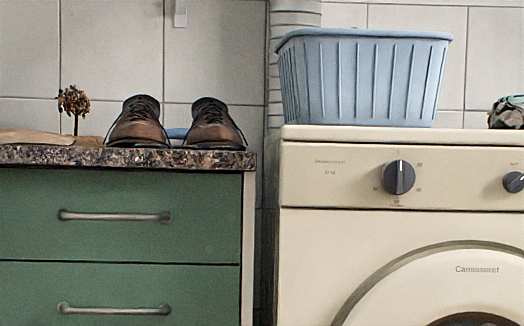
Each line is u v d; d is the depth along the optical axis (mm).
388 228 2065
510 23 2708
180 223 2125
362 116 2131
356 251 2065
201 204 2124
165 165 2074
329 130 2041
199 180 2120
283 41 2220
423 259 2044
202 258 2133
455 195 2061
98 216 2070
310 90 2127
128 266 2126
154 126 2200
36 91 2657
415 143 2057
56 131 2668
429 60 2123
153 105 2291
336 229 2060
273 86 2607
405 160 2050
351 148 2042
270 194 2326
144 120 2224
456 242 2079
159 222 2122
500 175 2063
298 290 2065
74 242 2116
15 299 2119
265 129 2696
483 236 2077
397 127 2143
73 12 2647
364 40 2104
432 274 2031
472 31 2704
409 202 2057
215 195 2124
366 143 2083
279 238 2058
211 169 2081
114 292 2129
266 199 2459
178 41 2666
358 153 2044
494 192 2065
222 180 2122
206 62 2674
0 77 2650
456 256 2035
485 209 2068
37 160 2060
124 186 2113
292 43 2161
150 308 2098
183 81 2675
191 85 2677
